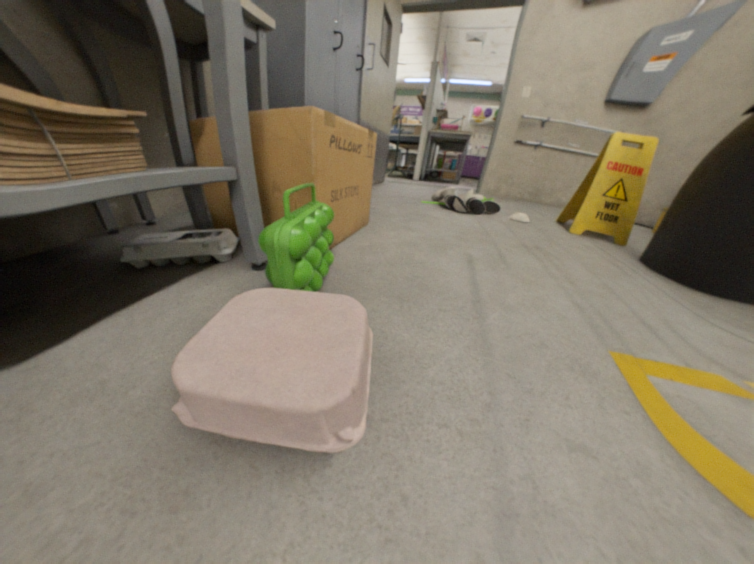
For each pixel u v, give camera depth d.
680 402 0.208
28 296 0.324
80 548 0.105
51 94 0.402
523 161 2.089
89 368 0.220
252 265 0.478
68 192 0.162
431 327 0.341
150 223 0.746
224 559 0.105
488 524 0.127
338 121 0.442
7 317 0.272
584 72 1.455
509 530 0.122
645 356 0.283
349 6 0.802
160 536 0.110
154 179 0.236
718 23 1.138
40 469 0.132
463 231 0.862
